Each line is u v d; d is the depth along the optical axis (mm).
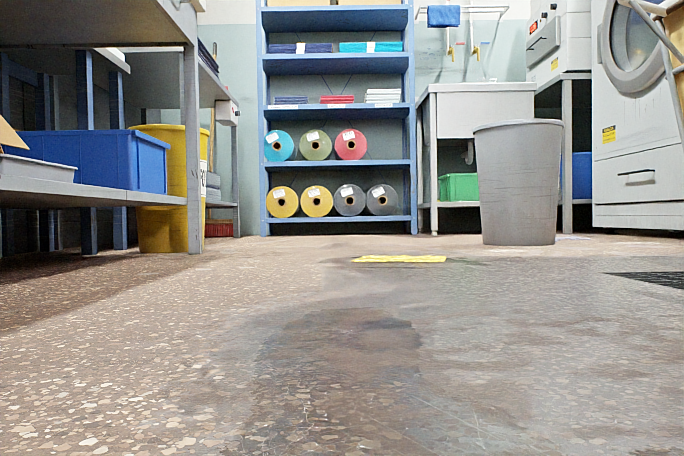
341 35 3671
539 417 303
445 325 560
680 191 2113
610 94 2656
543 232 1910
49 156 1390
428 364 414
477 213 3706
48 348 490
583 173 2959
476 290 814
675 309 627
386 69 3564
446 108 3095
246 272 1150
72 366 428
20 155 1389
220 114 3035
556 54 3035
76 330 569
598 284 857
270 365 420
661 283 856
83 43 1735
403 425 295
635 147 2444
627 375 378
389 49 3312
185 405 333
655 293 752
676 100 1670
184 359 443
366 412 316
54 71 2078
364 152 3337
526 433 281
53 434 291
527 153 1876
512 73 3683
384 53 3283
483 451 261
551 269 1098
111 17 1513
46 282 1029
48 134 1384
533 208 1893
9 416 320
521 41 3677
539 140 1873
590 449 261
